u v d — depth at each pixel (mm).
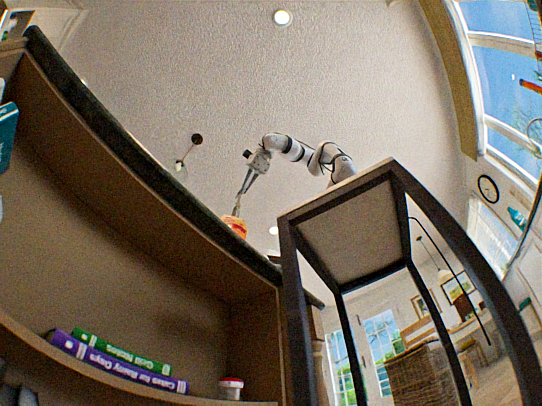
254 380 457
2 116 167
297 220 464
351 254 583
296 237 495
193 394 390
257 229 2671
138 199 446
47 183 363
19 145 303
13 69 203
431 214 273
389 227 525
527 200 999
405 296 3266
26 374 120
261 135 1971
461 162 2081
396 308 3233
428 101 1706
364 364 2830
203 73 1617
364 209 484
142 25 1298
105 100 1656
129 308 418
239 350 563
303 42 1480
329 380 2979
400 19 1262
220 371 508
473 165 1859
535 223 593
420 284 518
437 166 2161
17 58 193
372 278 640
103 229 469
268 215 2540
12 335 142
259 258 595
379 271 642
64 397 155
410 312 2987
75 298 314
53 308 256
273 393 401
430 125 1860
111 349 219
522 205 1102
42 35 212
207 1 1245
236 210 871
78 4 964
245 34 1438
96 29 1220
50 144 346
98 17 1152
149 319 446
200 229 520
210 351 532
